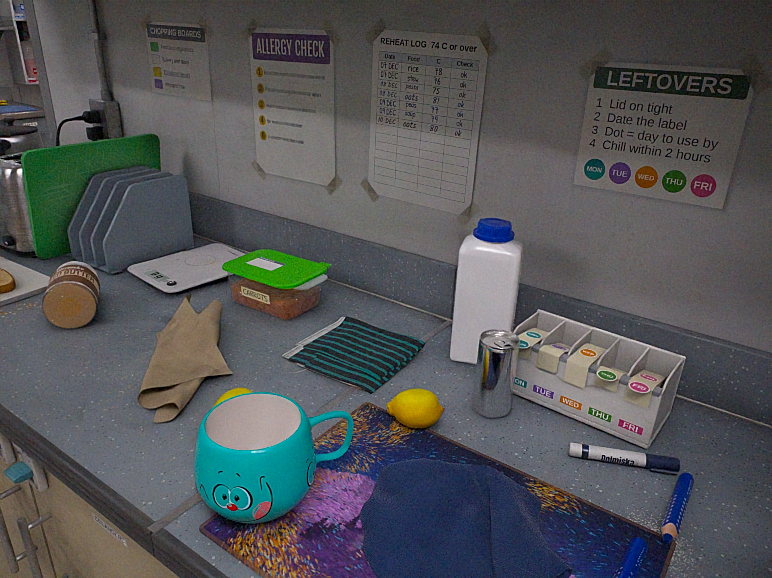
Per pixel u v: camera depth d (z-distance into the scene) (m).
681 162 0.791
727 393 0.831
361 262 1.152
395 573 0.565
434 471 0.642
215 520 0.625
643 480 0.708
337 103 1.095
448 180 1.007
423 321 1.065
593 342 0.859
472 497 0.638
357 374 0.881
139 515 0.631
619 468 0.726
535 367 0.822
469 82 0.930
